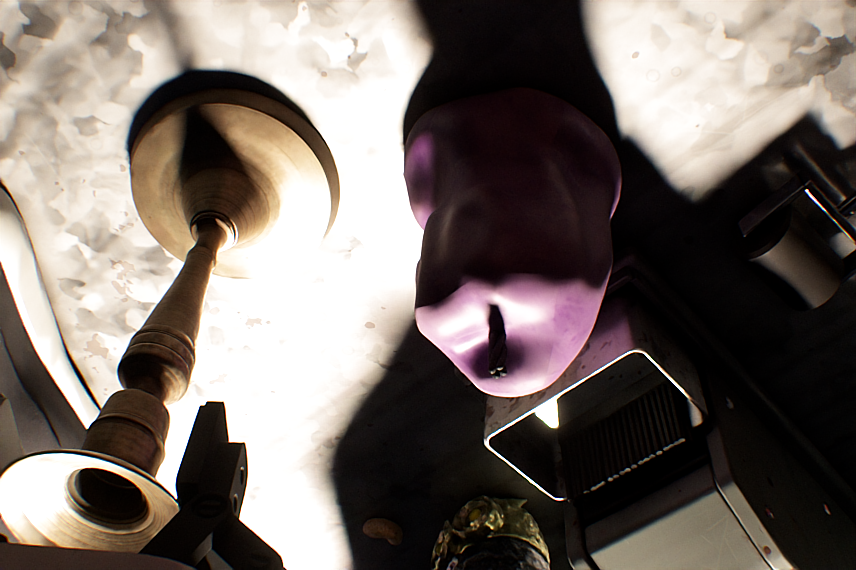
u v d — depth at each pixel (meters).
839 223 0.396
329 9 0.371
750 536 0.391
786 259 0.396
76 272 0.459
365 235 0.439
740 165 0.407
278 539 0.583
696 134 0.398
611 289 0.417
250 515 0.570
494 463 0.530
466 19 0.372
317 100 0.397
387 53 0.382
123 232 0.443
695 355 0.449
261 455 0.535
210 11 0.373
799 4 0.359
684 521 0.403
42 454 0.247
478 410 0.505
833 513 0.494
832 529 0.473
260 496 0.558
